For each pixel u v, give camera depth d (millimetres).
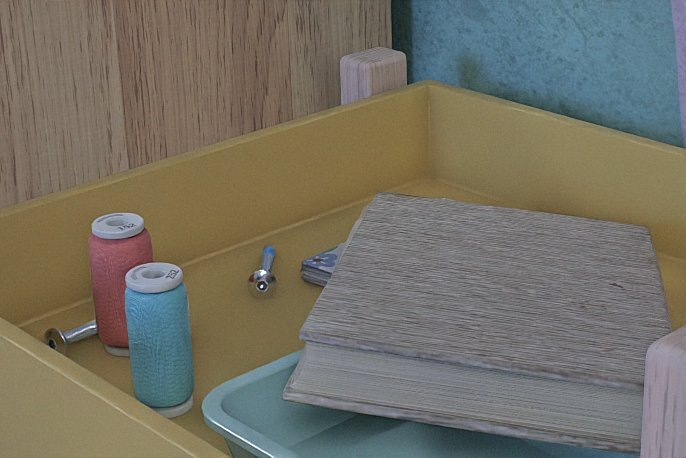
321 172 760
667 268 693
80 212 664
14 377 529
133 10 748
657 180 696
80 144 750
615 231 650
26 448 539
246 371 610
